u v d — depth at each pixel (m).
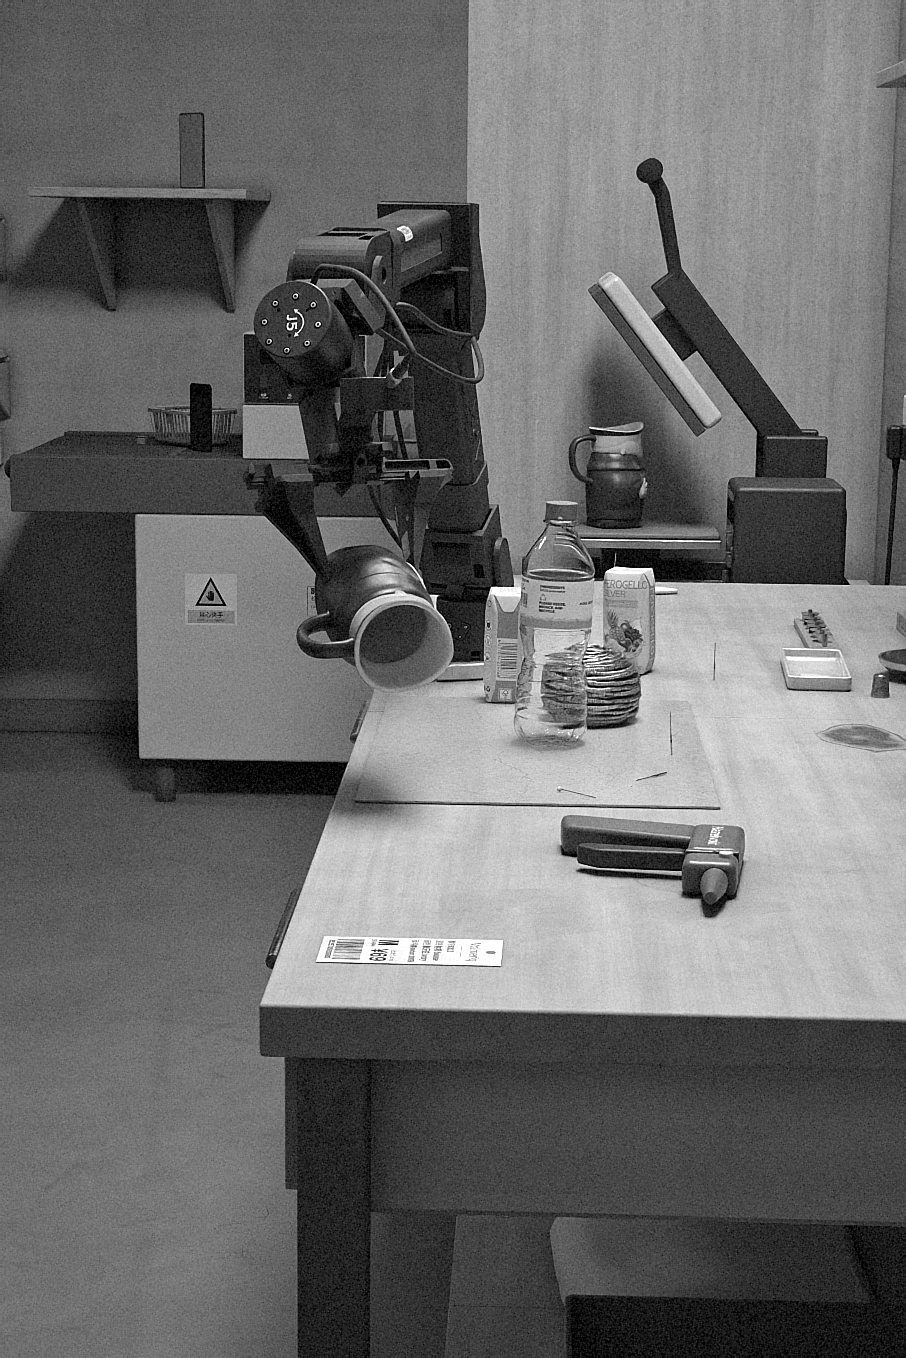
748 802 1.764
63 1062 3.451
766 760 1.904
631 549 3.173
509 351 3.395
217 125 5.395
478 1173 1.372
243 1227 2.891
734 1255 2.269
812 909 1.489
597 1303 1.638
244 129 5.394
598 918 1.465
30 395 5.533
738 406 3.199
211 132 5.399
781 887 1.538
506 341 3.393
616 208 3.350
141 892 4.327
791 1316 1.634
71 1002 3.716
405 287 2.056
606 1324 1.641
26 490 4.854
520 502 3.437
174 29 5.358
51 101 5.400
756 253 3.355
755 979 1.350
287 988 1.326
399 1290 2.724
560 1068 1.357
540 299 3.379
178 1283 2.738
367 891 1.520
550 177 3.346
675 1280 2.135
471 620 2.226
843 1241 2.296
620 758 1.895
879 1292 2.226
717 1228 2.290
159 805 4.973
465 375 2.101
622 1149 1.365
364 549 1.774
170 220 5.441
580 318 3.382
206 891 4.337
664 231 3.084
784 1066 1.294
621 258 3.364
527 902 1.498
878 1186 1.363
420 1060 1.360
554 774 1.838
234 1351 2.575
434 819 1.705
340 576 1.739
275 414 4.799
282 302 1.748
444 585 2.240
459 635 2.230
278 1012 1.300
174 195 4.977
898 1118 1.355
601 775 1.836
